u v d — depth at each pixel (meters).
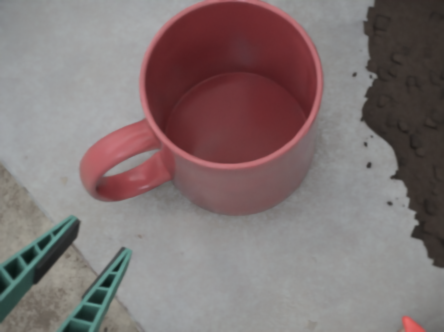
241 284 0.552
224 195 0.516
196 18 0.497
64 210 0.566
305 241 0.556
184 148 0.568
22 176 0.572
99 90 0.582
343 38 0.583
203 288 0.552
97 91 0.582
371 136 0.567
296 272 0.552
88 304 0.449
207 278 0.554
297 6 0.589
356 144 0.568
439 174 0.557
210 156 0.566
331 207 0.560
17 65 0.588
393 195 0.560
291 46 0.508
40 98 0.582
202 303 0.550
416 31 0.577
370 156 0.566
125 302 0.552
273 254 0.555
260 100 0.572
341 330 0.544
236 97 0.573
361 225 0.557
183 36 0.507
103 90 0.582
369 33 0.583
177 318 0.549
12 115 0.580
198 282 0.553
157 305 0.551
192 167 0.479
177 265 0.556
